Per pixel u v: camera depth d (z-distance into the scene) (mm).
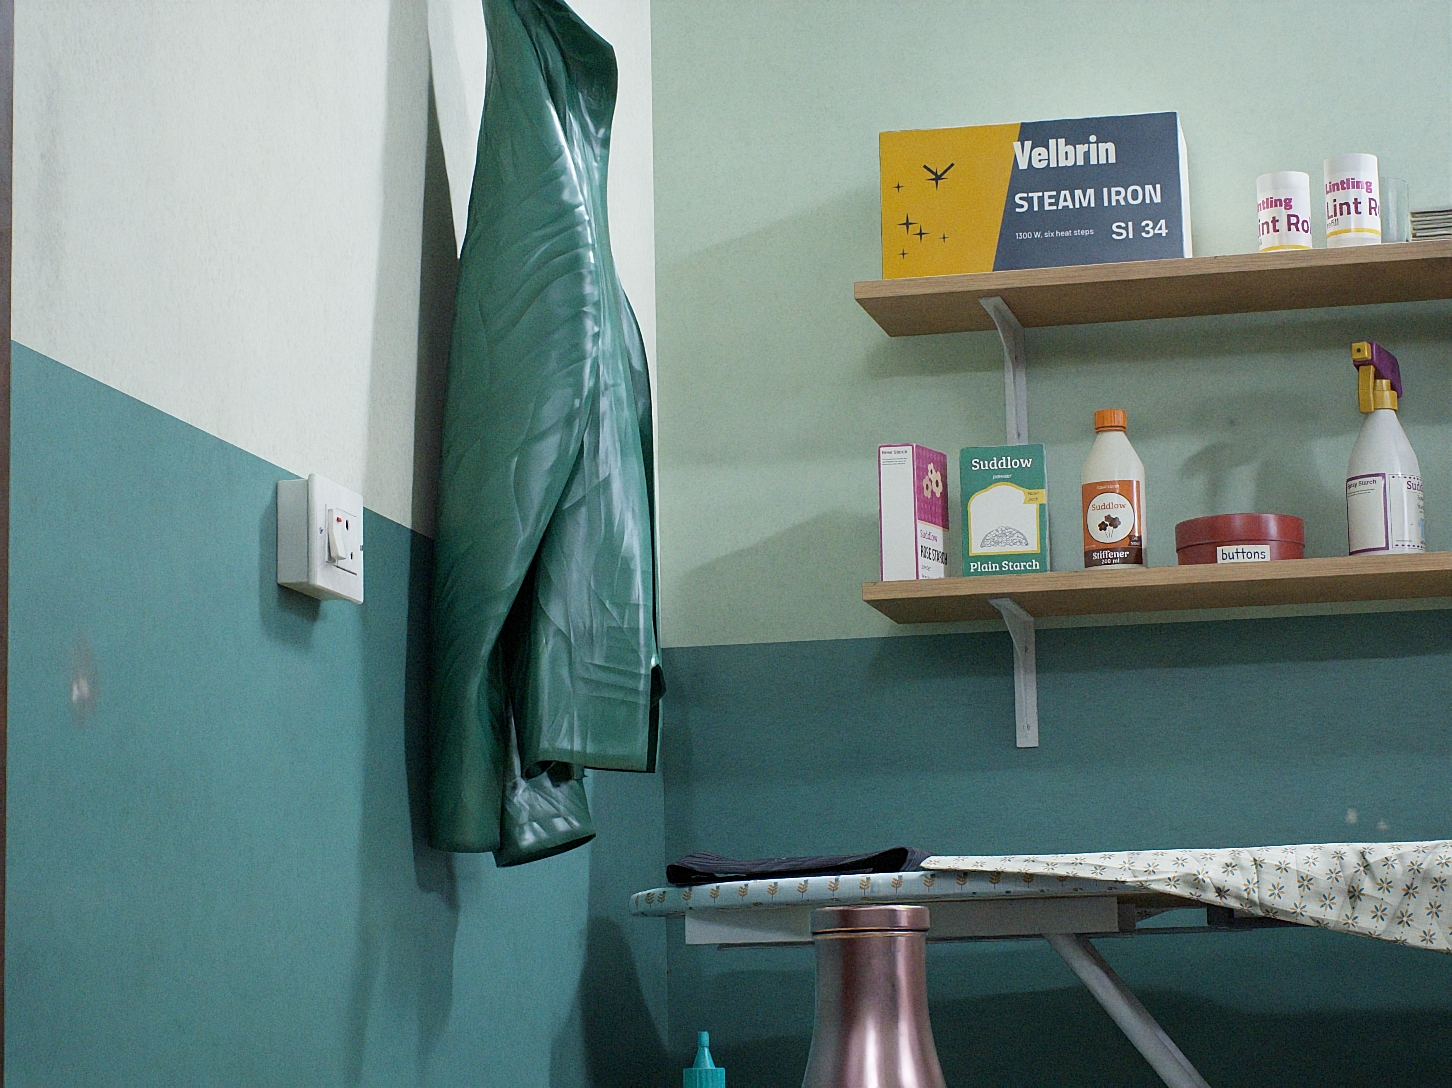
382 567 2931
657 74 3901
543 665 2949
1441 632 3626
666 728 3795
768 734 3769
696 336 3849
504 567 2948
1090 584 3522
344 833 2806
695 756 3784
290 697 2705
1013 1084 3659
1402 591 3586
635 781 3675
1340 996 3598
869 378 3799
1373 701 3632
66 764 2299
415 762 2986
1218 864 3145
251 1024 2590
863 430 3792
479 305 3024
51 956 2261
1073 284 3572
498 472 2971
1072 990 3659
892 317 3704
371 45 2976
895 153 3667
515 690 3008
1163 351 3732
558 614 2962
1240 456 3698
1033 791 3697
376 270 2957
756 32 3882
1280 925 3160
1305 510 3675
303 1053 2691
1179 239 3597
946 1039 3681
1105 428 3642
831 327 3816
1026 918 3311
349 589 2748
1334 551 3662
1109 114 3780
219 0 2640
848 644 3763
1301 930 3616
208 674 2546
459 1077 3055
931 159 3659
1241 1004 3619
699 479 3826
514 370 2992
